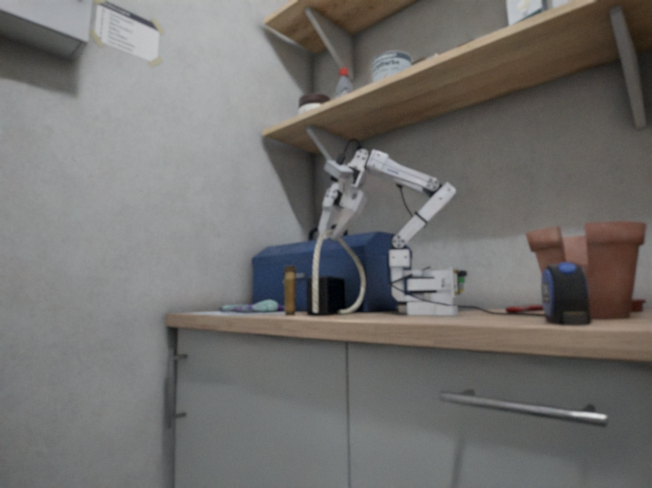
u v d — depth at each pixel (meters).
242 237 1.176
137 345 0.934
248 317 0.769
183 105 1.079
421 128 1.152
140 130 0.988
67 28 0.802
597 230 0.515
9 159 0.789
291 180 1.337
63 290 0.837
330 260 0.948
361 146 0.768
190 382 0.938
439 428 0.533
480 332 0.479
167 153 1.034
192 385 0.931
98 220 0.900
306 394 0.695
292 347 0.727
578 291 0.444
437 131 1.118
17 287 0.780
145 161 0.990
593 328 0.405
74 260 0.857
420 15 1.185
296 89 1.395
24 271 0.791
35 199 0.816
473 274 1.017
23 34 0.794
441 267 1.076
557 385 0.447
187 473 0.916
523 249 0.944
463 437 0.511
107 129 0.932
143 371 0.938
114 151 0.939
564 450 0.436
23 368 0.773
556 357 0.451
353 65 1.340
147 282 0.966
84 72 0.906
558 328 0.425
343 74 1.148
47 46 0.835
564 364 0.444
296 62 1.408
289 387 0.723
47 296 0.815
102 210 0.908
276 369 0.750
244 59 1.243
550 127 0.926
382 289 0.919
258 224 1.222
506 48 0.806
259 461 0.759
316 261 0.712
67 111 0.874
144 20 1.019
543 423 0.453
